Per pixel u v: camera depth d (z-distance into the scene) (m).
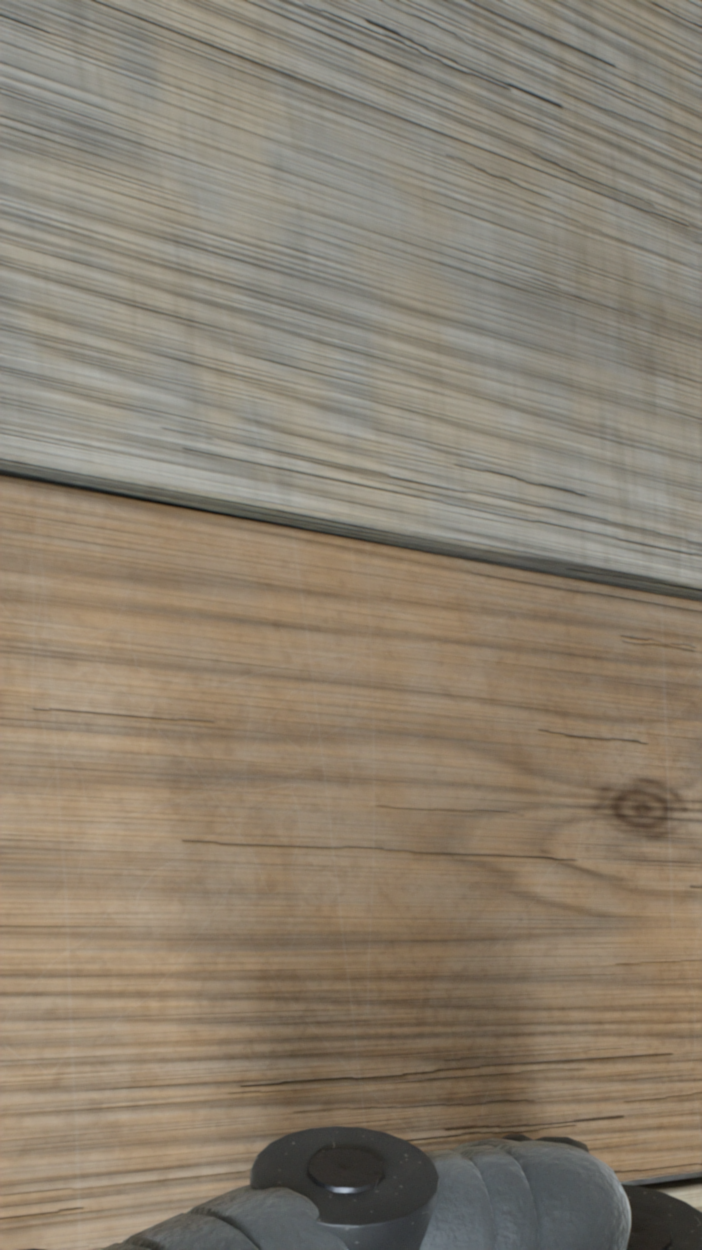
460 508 0.266
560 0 0.276
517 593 0.274
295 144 0.245
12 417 0.219
